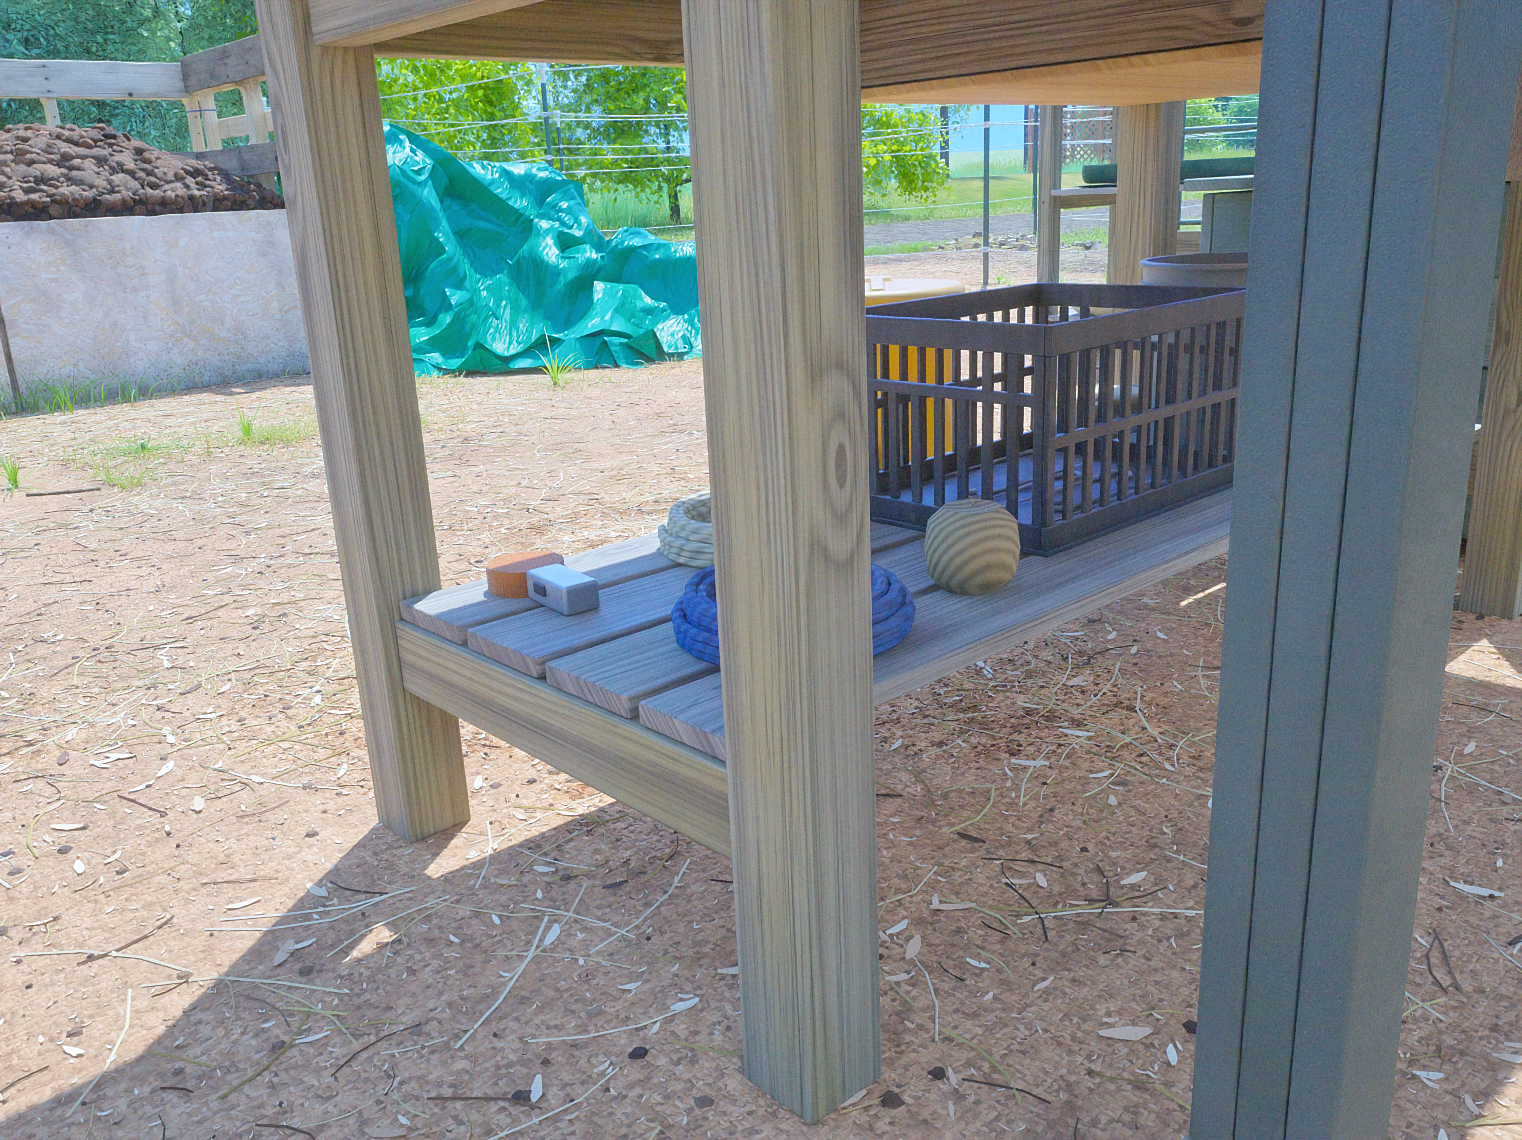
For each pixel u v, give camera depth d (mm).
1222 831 573
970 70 1365
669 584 1185
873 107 19432
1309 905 550
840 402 729
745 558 755
